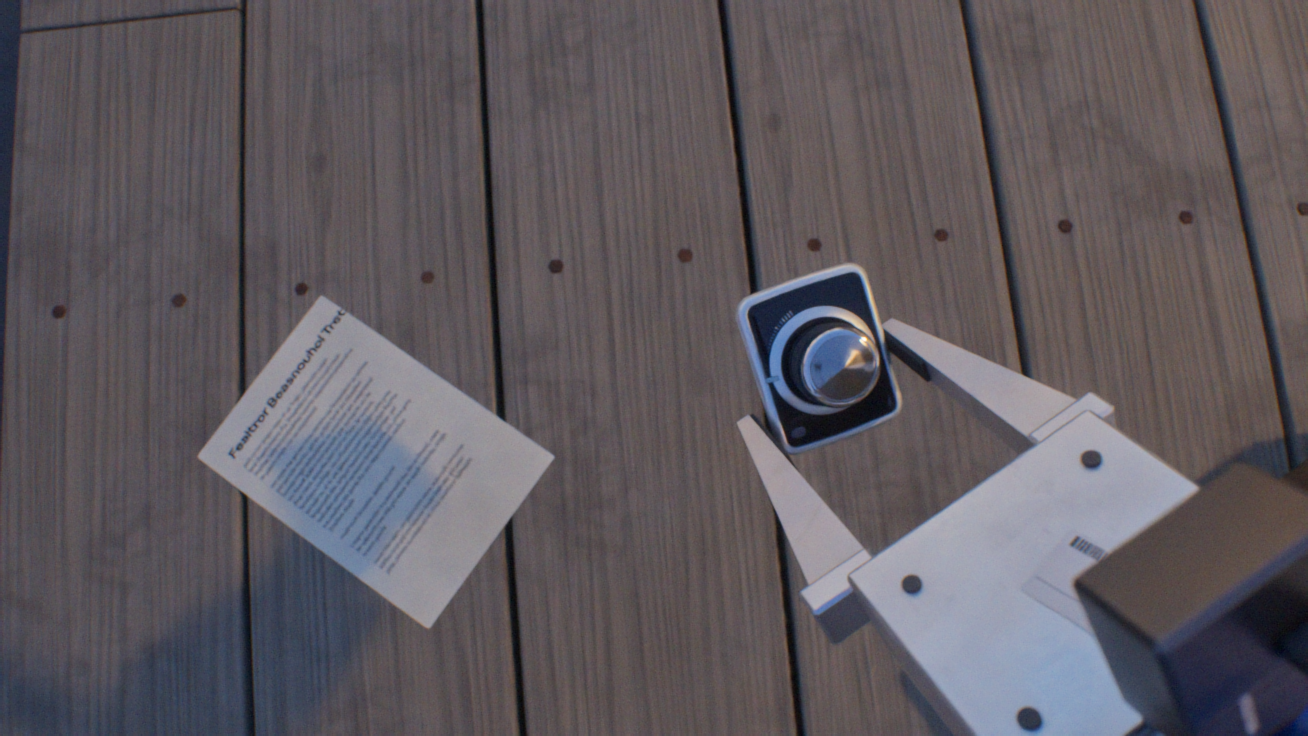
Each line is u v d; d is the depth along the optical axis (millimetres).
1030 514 244
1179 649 133
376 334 588
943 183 601
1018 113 610
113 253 600
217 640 558
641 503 570
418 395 581
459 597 561
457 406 580
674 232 598
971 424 575
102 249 601
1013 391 304
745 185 612
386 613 559
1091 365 581
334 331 588
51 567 567
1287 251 592
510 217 601
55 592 564
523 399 581
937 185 601
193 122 615
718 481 571
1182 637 133
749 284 631
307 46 623
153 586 564
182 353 589
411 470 573
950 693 219
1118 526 230
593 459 575
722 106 612
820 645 554
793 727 547
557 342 587
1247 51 616
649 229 599
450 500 570
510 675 553
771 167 604
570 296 592
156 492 574
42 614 562
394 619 559
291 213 603
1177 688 137
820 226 597
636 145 608
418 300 592
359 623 558
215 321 592
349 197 604
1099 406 279
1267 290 588
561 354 586
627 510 569
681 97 614
